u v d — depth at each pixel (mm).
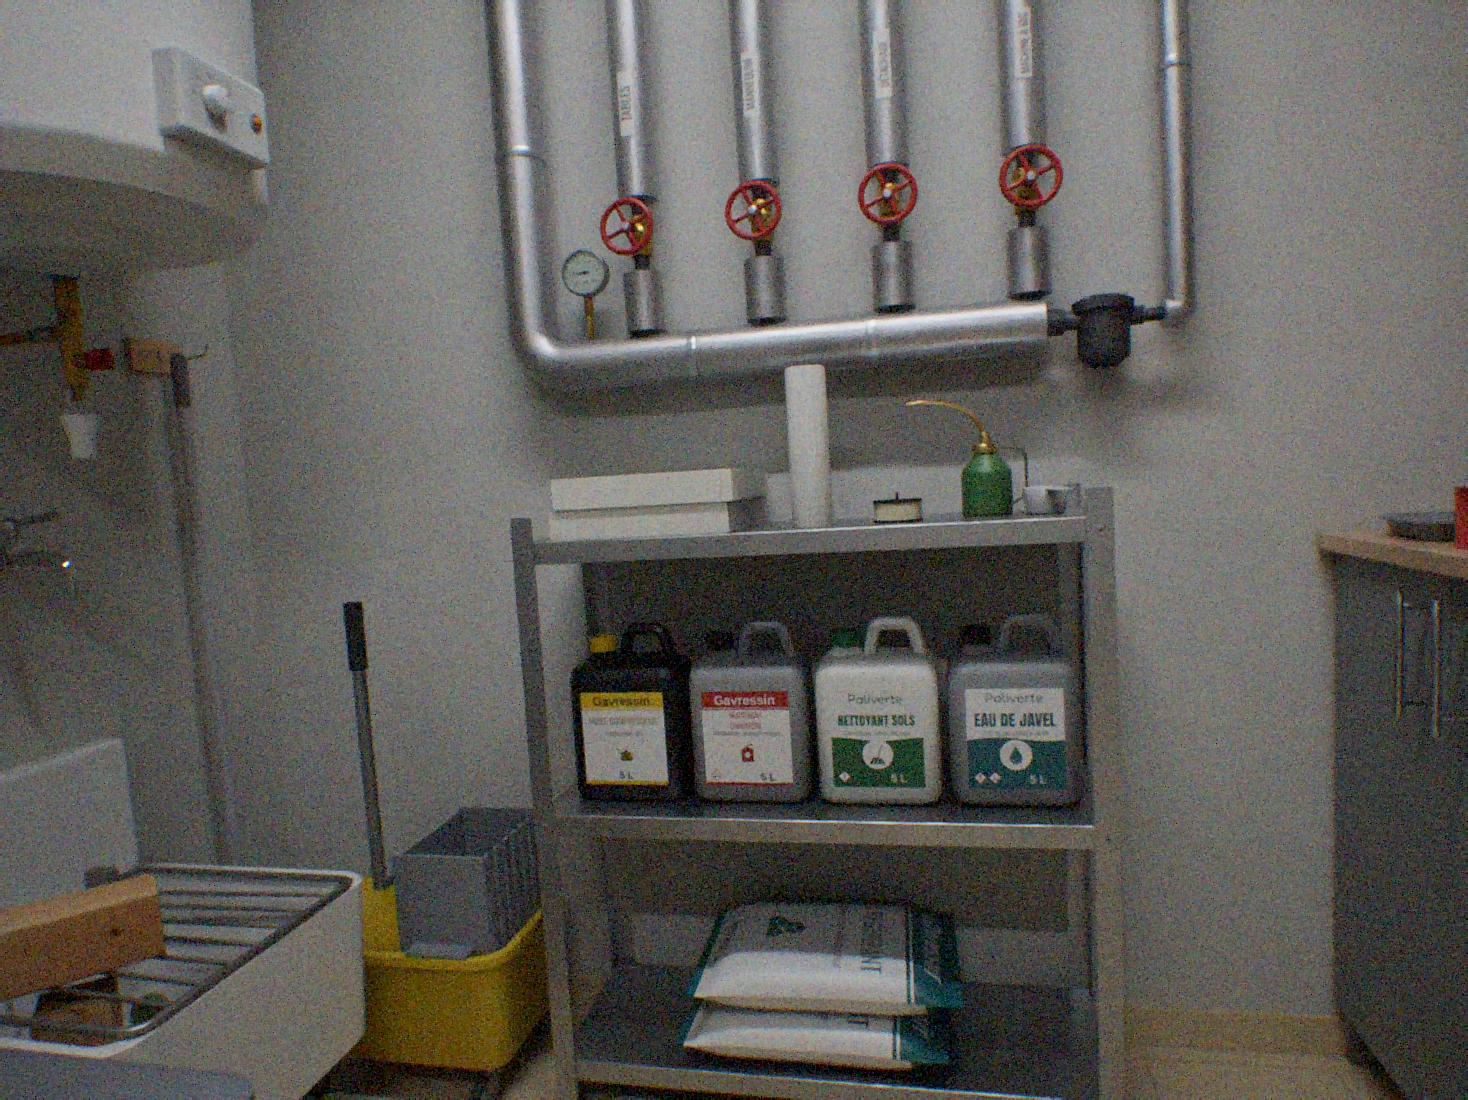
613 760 1520
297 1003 1290
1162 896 1600
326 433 1863
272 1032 1240
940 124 1557
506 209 1617
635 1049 1541
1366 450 1466
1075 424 1557
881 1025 1436
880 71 1465
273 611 1930
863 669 1421
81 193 1056
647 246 1600
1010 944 1665
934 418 1606
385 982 1546
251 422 1898
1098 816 1300
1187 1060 1573
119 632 1602
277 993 1250
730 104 1629
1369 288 1443
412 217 1779
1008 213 1548
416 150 1764
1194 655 1551
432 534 1834
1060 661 1362
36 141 979
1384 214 1429
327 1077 1621
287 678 1938
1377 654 1345
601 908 1833
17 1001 1311
